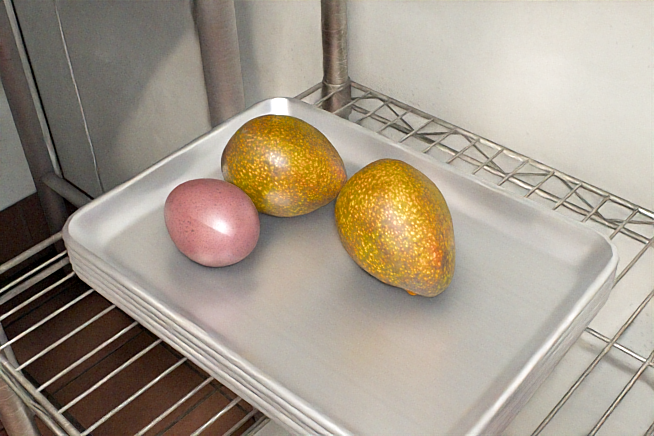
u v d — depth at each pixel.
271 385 0.449
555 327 0.476
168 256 0.570
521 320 0.512
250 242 0.533
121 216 0.596
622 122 0.627
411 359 0.490
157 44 1.057
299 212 0.580
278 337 0.507
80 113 1.340
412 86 0.769
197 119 1.081
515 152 0.708
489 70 0.694
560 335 0.472
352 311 0.523
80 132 1.380
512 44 0.664
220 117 0.870
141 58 1.105
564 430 0.866
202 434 1.258
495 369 0.482
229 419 1.279
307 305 0.528
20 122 1.313
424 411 0.460
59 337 1.426
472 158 0.748
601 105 0.633
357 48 0.796
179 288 0.544
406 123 0.786
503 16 0.656
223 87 0.845
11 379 0.548
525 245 0.567
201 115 1.069
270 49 0.894
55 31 1.253
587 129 0.654
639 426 0.782
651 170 0.630
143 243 0.582
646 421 0.772
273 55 0.896
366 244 0.505
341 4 0.750
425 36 0.726
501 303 0.524
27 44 1.356
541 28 0.636
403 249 0.496
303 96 0.797
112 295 0.541
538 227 0.565
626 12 0.579
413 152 0.620
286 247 0.574
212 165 0.648
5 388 0.638
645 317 0.709
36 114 1.327
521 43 0.657
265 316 0.522
